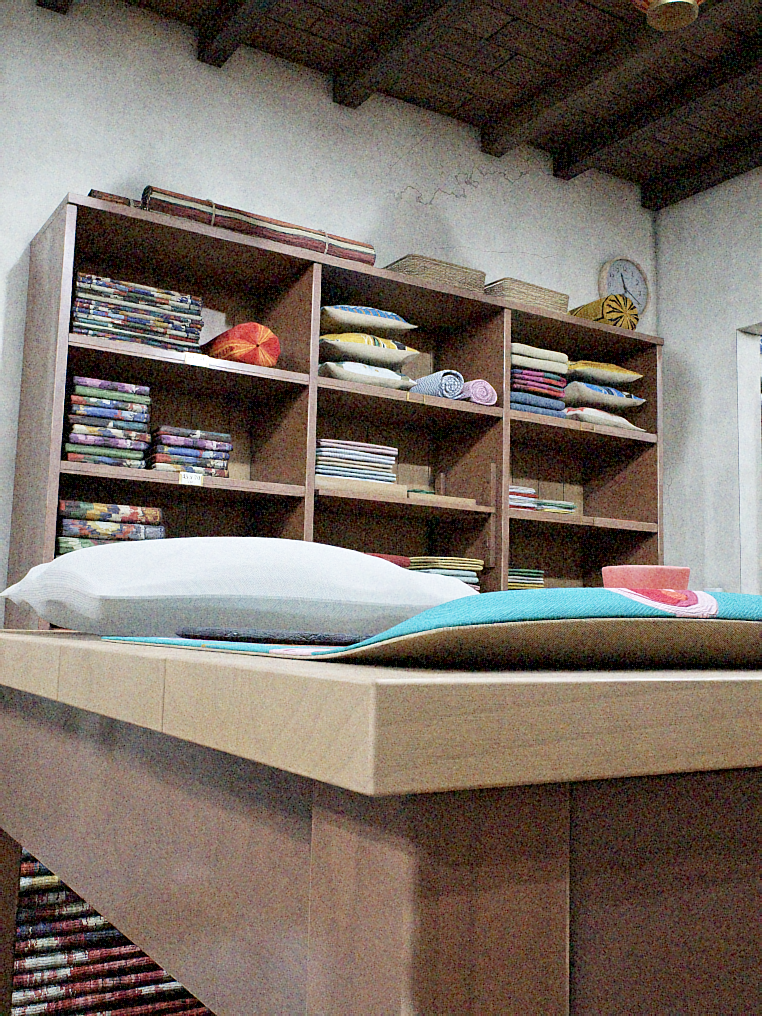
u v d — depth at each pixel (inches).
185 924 20.77
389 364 135.98
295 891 16.93
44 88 128.46
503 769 12.78
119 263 129.61
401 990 12.55
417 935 12.57
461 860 13.01
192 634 25.52
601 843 14.57
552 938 13.69
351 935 13.64
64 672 23.30
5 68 126.06
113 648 20.93
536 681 13.21
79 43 131.48
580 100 149.70
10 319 123.64
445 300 140.90
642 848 14.99
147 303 118.92
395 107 158.05
